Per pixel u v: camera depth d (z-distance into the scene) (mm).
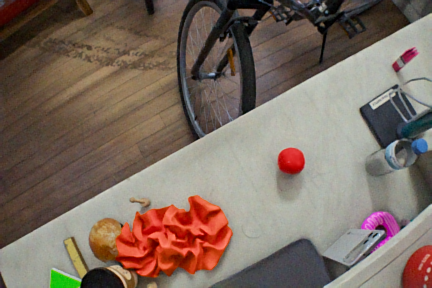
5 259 668
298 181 686
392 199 660
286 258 641
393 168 569
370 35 1676
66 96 1673
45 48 1773
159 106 1623
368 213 657
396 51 758
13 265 663
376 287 286
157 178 705
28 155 1596
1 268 661
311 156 699
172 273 649
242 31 948
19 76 1736
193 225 672
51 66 1734
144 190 699
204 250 650
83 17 1814
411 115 641
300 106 730
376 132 689
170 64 1682
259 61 1659
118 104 1639
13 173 1574
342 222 656
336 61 1640
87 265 660
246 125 725
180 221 645
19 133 1635
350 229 640
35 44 1790
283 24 1714
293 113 727
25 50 1785
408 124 644
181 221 646
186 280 644
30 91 1701
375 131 690
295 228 660
